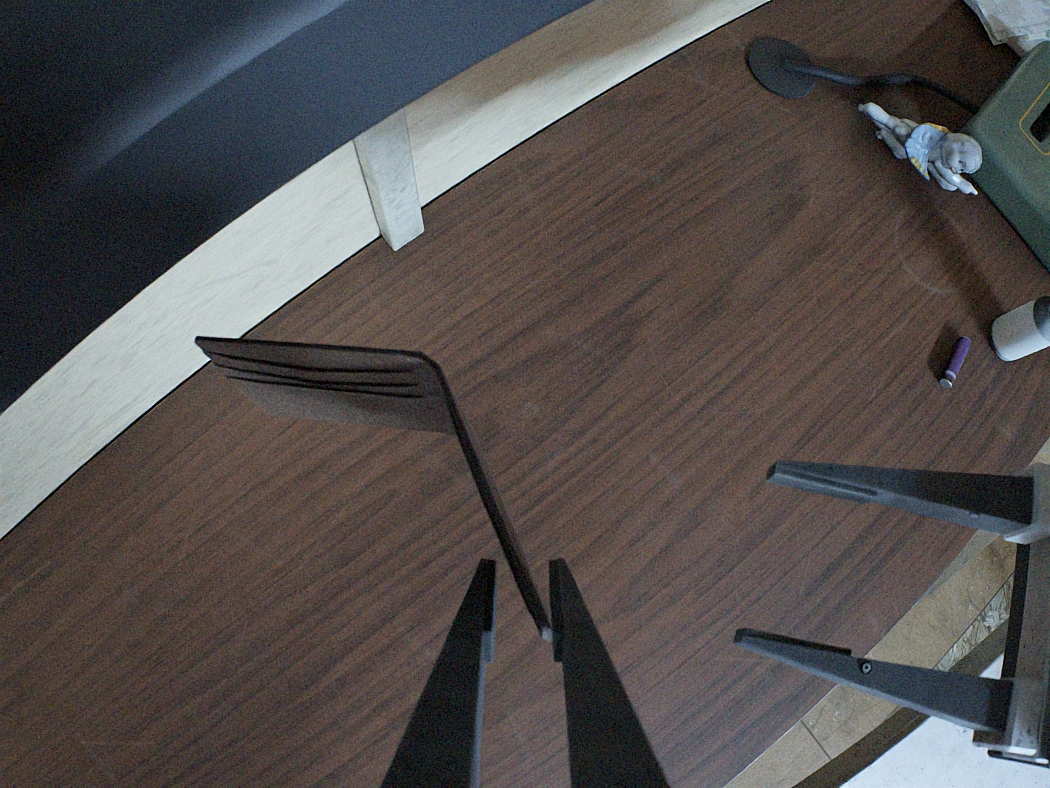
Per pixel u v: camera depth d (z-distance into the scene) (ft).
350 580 1.408
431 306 1.523
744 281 1.577
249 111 0.458
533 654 1.401
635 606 1.431
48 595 1.351
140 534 1.394
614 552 1.449
